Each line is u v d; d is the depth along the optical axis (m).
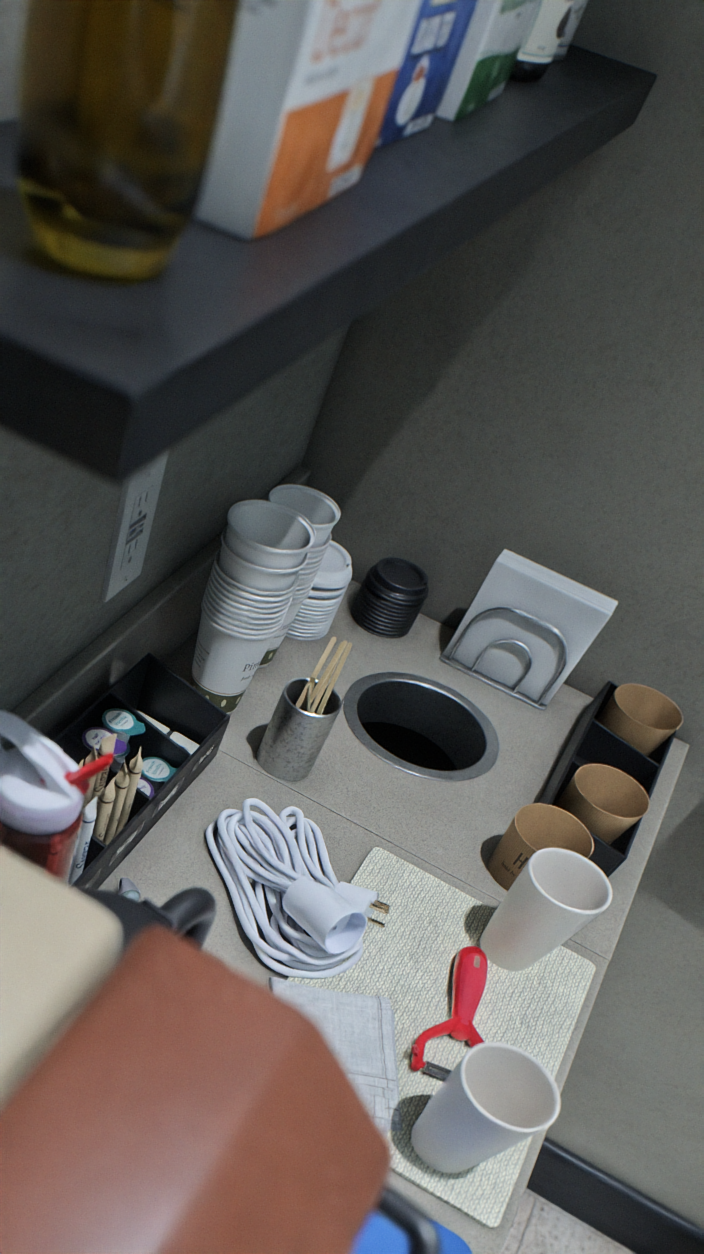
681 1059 1.486
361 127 0.456
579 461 1.026
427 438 1.089
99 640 0.915
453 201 0.506
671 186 0.850
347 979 0.858
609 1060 1.564
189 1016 0.319
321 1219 0.322
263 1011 0.326
